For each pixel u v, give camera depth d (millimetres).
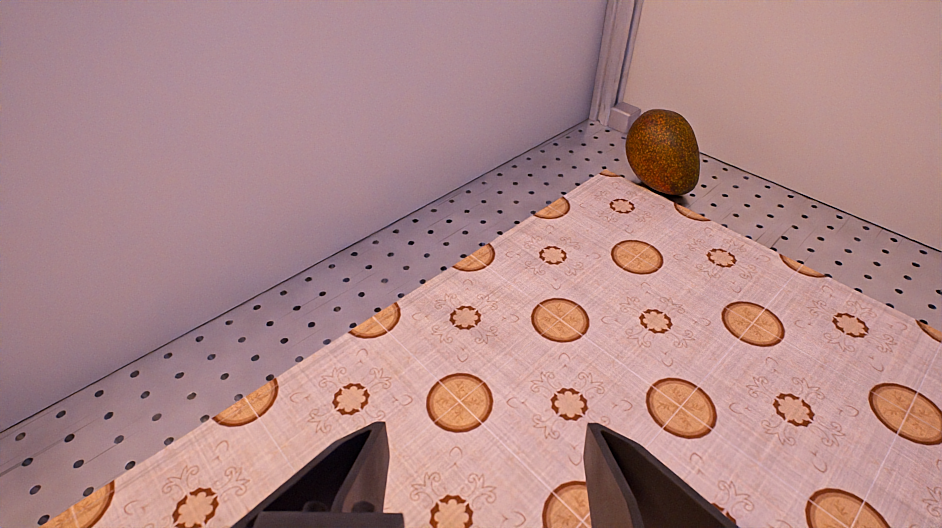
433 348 393
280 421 348
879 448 330
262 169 379
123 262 343
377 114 426
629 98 639
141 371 380
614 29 582
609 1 562
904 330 402
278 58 344
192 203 355
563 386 367
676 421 345
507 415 350
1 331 313
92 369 367
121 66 285
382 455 135
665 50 573
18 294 309
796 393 361
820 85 477
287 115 370
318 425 346
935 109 424
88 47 271
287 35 340
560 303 426
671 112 508
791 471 320
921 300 427
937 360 380
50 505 309
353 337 401
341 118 403
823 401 356
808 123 500
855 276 448
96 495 312
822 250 474
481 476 319
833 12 442
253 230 400
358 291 440
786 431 339
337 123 403
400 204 502
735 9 499
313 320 416
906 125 443
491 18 459
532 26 502
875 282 443
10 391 335
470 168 549
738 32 507
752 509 303
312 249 453
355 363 383
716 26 520
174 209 348
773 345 392
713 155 592
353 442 130
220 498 310
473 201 535
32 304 317
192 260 377
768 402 356
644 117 509
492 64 490
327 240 460
